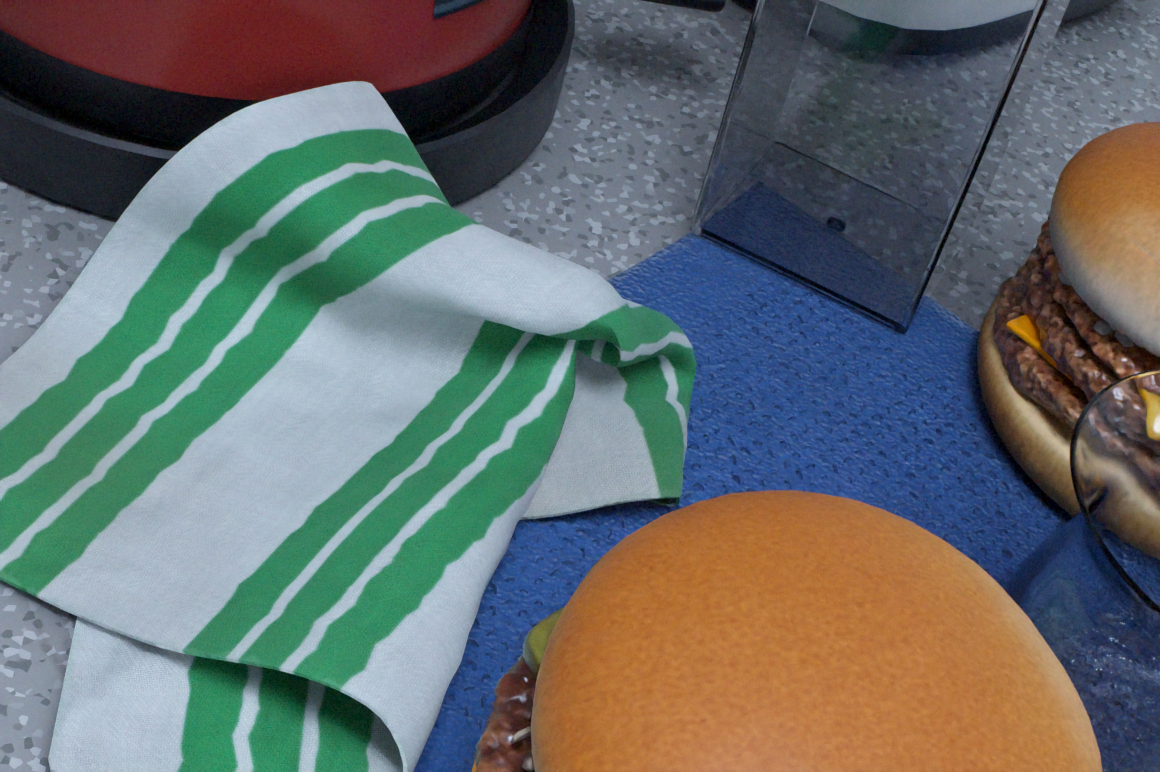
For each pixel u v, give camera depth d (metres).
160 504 0.455
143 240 0.484
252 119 0.466
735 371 0.508
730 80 0.591
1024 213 0.571
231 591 0.434
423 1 0.494
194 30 0.486
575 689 0.348
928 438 0.501
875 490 0.489
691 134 0.571
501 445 0.460
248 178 0.464
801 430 0.498
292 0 0.481
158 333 0.487
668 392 0.494
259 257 0.479
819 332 0.522
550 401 0.472
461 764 0.424
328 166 0.464
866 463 0.494
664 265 0.529
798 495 0.372
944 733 0.338
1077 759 0.348
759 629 0.345
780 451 0.493
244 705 0.425
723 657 0.343
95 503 0.454
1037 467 0.487
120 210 0.513
